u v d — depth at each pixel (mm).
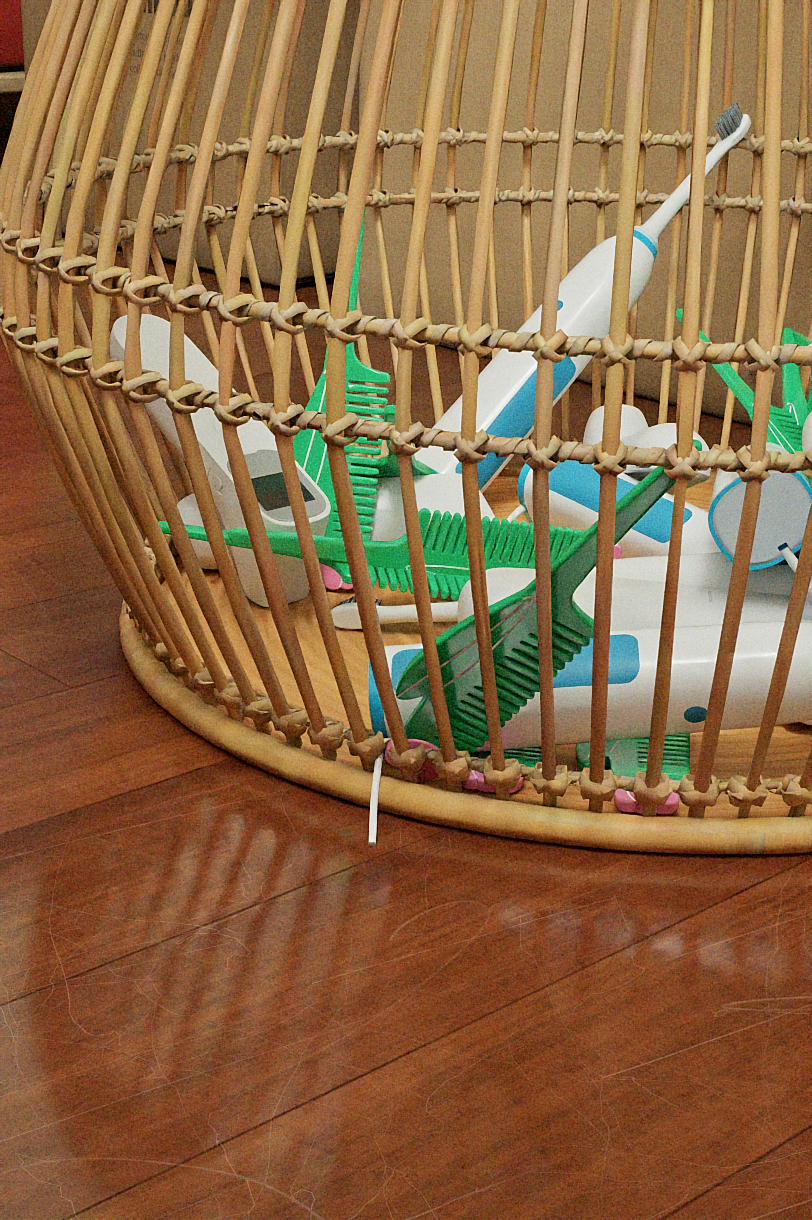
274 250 1489
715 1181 475
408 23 1285
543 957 573
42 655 787
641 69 533
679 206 977
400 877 617
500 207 1259
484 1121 496
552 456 555
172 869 619
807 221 1087
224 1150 482
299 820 653
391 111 1315
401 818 656
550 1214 461
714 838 630
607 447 543
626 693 649
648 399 1206
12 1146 482
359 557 594
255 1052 523
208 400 600
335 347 561
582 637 613
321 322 570
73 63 654
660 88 1143
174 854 628
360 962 568
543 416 545
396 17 555
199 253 1560
